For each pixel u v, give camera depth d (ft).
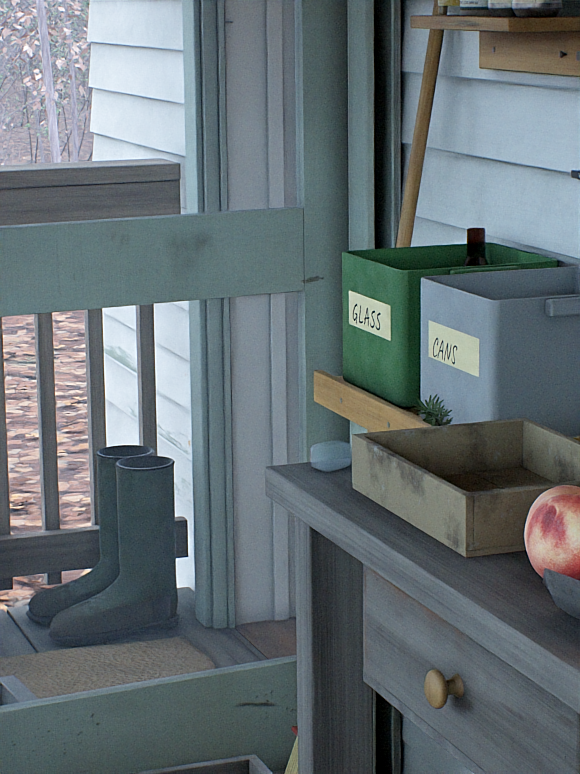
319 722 6.752
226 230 10.609
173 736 11.016
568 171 8.880
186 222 10.499
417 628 5.726
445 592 5.359
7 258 10.102
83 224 10.248
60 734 10.710
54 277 10.231
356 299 9.146
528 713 5.084
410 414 8.496
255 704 11.210
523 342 7.888
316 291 10.912
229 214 10.600
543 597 5.241
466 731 5.459
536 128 9.173
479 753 5.390
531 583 5.364
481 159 9.788
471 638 5.227
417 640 5.733
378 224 10.851
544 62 8.864
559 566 5.216
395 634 5.887
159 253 10.463
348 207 10.907
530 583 5.364
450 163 10.119
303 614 6.730
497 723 5.265
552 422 8.002
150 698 10.911
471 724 5.424
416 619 5.728
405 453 6.392
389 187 10.666
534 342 7.905
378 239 10.868
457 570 5.489
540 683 4.862
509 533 5.643
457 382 8.176
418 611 5.709
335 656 6.726
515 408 7.931
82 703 10.735
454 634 5.482
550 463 6.365
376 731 11.488
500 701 5.237
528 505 5.648
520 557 5.605
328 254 10.903
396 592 5.854
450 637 5.510
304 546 6.666
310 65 10.652
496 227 9.620
